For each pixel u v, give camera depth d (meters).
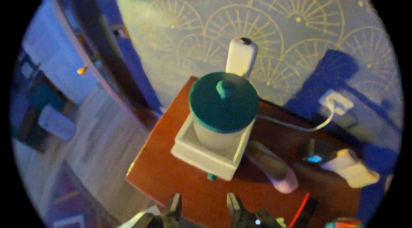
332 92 0.340
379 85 0.194
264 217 0.095
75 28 1.459
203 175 0.406
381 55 0.140
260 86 0.510
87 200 1.030
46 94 1.187
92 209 0.986
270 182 0.388
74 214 0.885
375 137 0.313
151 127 1.538
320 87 0.363
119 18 0.489
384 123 0.241
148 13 0.423
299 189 0.365
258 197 0.366
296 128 0.480
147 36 0.538
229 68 0.314
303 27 0.256
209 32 0.411
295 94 0.449
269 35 0.328
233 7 0.305
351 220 0.194
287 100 0.494
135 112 1.634
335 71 0.287
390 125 0.217
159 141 0.459
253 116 0.247
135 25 0.501
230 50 0.272
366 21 0.123
